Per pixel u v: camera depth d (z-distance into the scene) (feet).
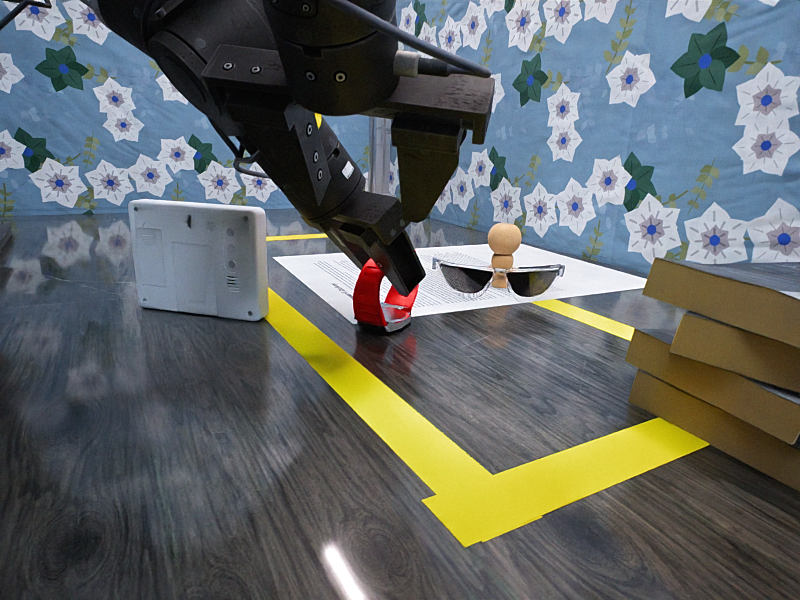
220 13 1.041
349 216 1.252
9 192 3.203
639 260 2.396
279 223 3.351
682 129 2.158
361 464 0.892
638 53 2.289
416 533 0.739
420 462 0.903
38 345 1.327
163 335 1.425
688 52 2.103
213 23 1.034
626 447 0.972
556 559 0.703
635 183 2.371
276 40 0.777
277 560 0.683
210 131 3.666
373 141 4.232
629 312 1.790
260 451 0.917
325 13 0.689
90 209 3.435
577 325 1.638
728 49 1.973
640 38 2.273
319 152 1.096
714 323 0.930
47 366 1.212
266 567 0.671
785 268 1.149
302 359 1.306
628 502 0.822
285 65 0.804
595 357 1.391
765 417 0.883
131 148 3.458
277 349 1.361
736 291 0.902
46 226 2.935
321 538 0.723
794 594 0.661
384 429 1.002
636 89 2.316
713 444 0.989
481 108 0.830
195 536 0.718
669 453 0.958
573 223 2.702
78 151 3.320
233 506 0.779
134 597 0.620
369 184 4.336
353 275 2.129
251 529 0.735
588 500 0.823
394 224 1.194
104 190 3.445
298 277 2.065
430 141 0.876
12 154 3.162
